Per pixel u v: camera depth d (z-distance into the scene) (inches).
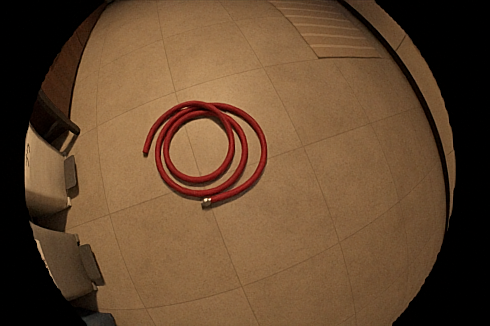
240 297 19.82
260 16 29.19
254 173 22.28
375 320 18.59
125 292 18.92
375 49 29.67
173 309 18.98
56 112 16.19
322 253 21.25
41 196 13.57
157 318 18.46
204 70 25.67
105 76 25.21
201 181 21.82
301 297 19.99
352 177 23.39
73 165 20.45
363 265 20.96
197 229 21.30
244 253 20.97
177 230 21.15
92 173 21.89
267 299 19.86
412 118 26.64
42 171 14.69
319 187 22.91
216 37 27.30
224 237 21.26
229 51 26.65
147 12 29.33
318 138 24.24
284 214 22.07
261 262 20.83
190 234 21.14
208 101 24.60
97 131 23.14
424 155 25.16
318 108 25.21
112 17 29.83
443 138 21.18
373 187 23.26
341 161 23.76
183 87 24.94
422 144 25.63
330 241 21.58
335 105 25.52
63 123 18.74
